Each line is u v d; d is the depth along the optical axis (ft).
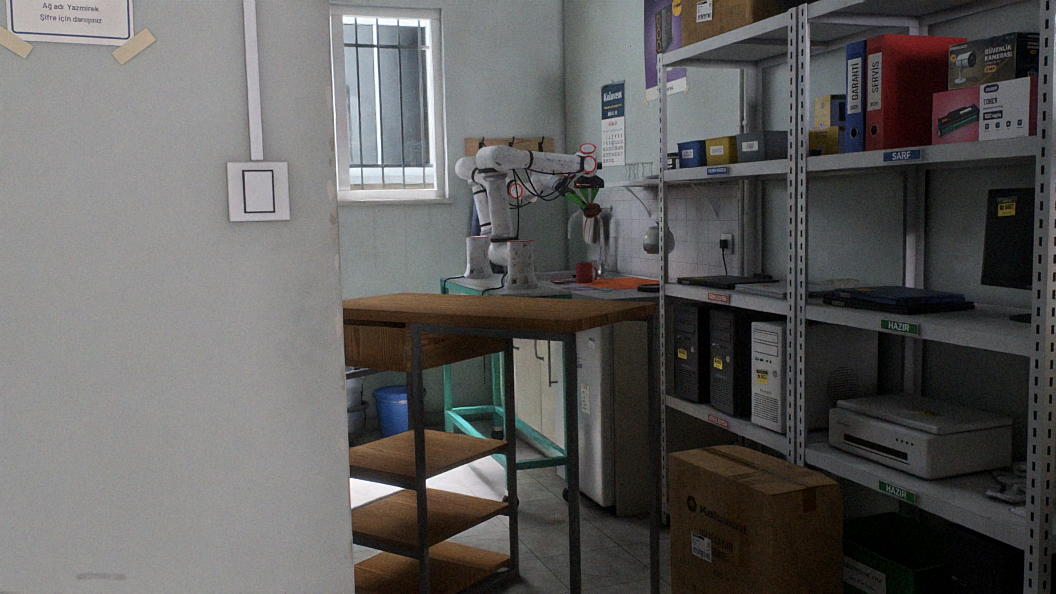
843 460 9.035
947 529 7.830
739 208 12.960
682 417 13.165
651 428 9.786
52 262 4.106
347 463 4.611
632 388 12.871
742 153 10.549
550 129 19.080
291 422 4.501
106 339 4.204
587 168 14.111
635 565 11.220
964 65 7.703
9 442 4.112
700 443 13.295
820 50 11.204
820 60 11.322
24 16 3.984
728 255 13.475
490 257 14.255
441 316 9.187
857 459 9.059
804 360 9.438
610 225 17.261
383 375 18.392
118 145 4.152
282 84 4.355
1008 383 8.936
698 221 14.227
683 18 11.718
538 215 19.155
